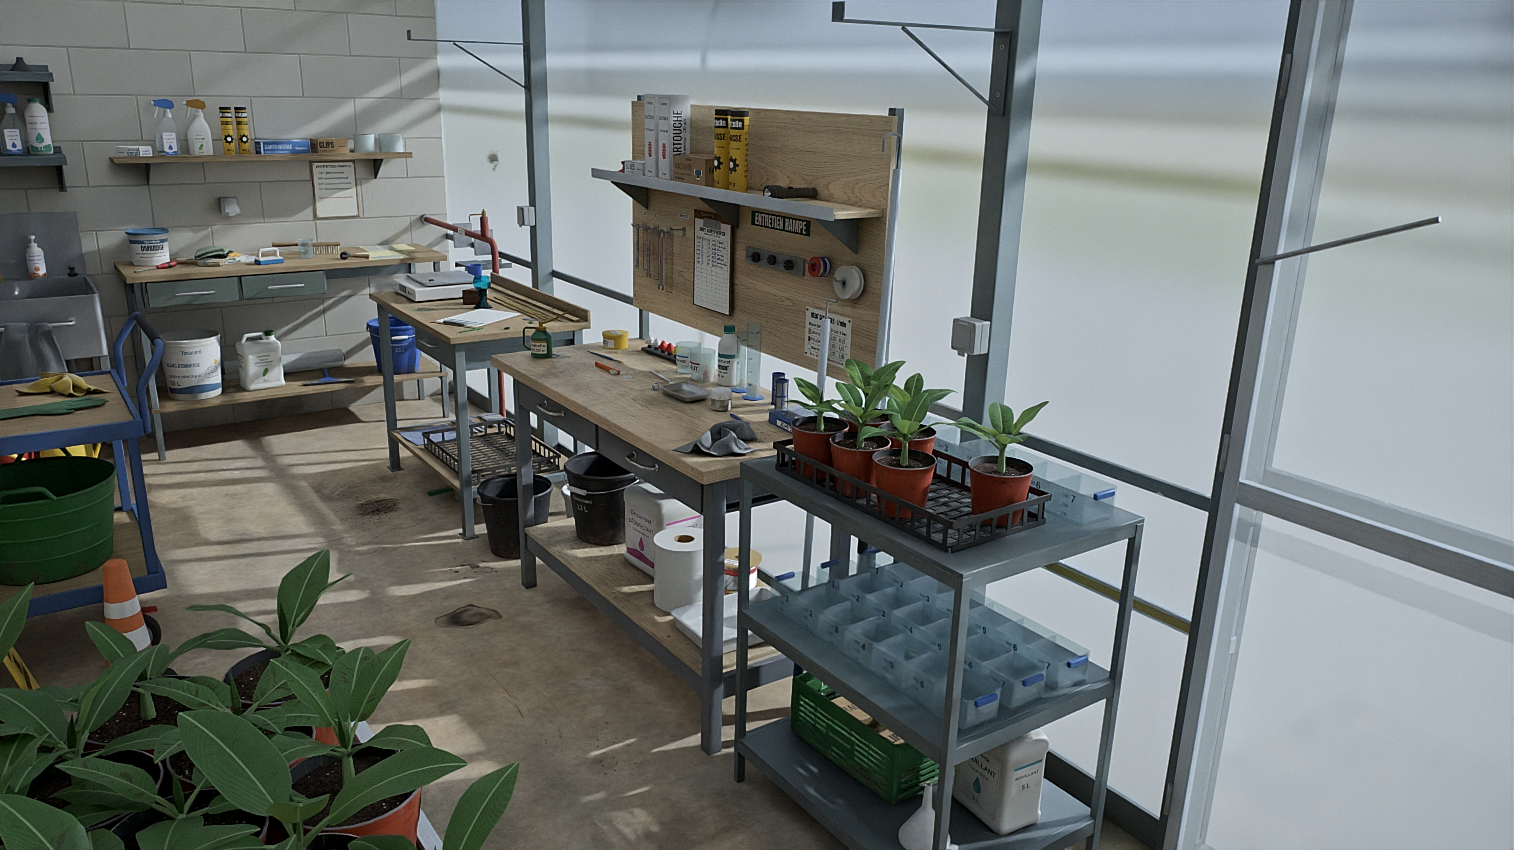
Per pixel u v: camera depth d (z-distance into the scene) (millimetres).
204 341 5349
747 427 3013
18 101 5019
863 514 2413
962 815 2663
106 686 1467
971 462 2398
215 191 5573
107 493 3462
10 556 3304
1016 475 2351
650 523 3583
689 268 3759
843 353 3140
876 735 2682
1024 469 2395
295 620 1724
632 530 3683
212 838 1151
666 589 3392
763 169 3321
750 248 3431
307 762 1502
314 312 6004
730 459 2863
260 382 5588
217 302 5715
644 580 3621
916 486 2356
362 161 5939
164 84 5326
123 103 5251
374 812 1423
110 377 3769
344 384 5741
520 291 5085
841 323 3127
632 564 3723
